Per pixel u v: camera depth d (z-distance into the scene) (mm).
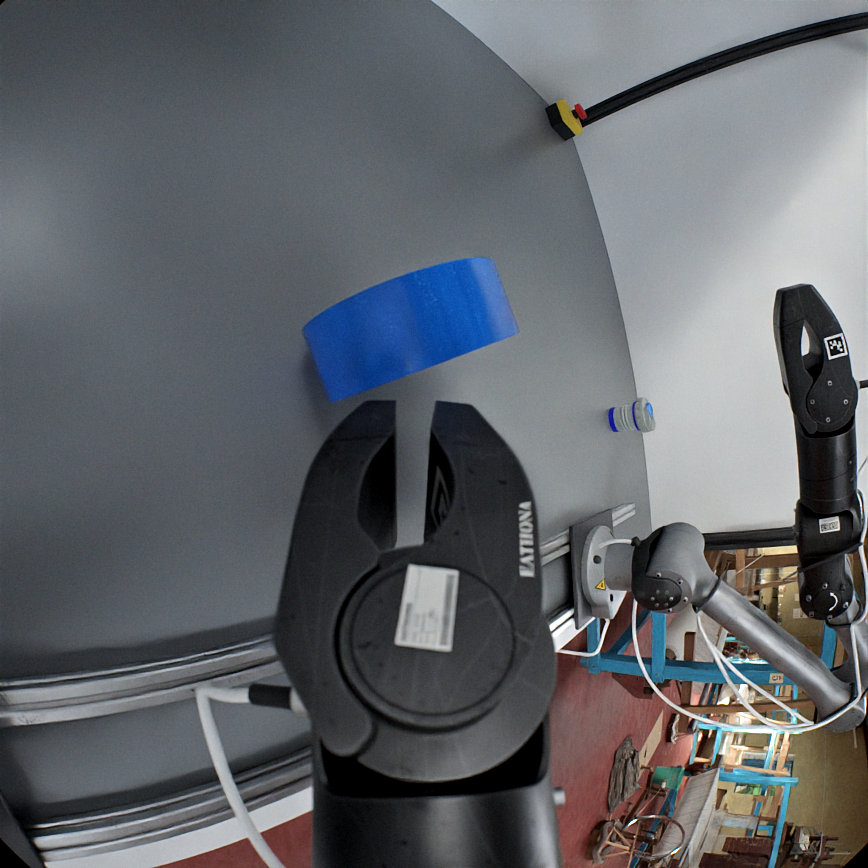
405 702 73
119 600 170
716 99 627
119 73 180
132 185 196
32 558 140
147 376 201
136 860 117
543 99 810
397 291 199
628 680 1931
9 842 57
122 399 189
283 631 83
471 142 503
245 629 218
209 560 212
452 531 107
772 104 538
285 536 250
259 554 235
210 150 238
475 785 105
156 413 203
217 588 212
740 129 604
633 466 736
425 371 366
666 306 767
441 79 484
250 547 232
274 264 271
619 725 2607
